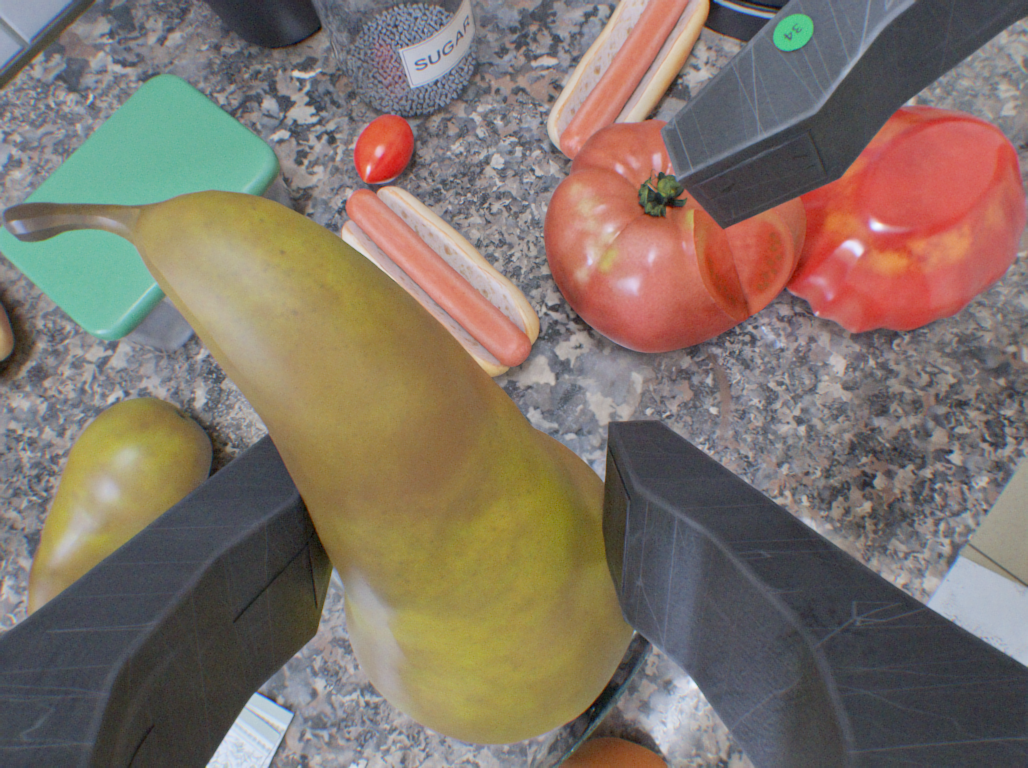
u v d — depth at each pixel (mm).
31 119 443
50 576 333
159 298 342
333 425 78
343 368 76
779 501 350
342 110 428
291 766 336
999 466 347
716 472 106
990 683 70
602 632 124
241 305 72
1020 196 322
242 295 71
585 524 122
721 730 326
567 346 379
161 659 79
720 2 401
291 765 336
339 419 78
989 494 344
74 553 329
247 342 73
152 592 82
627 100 398
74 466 321
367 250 367
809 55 96
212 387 388
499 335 340
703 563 95
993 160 312
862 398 360
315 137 424
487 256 396
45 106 445
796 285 347
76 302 337
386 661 120
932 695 69
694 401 366
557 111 378
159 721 79
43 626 77
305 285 73
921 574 337
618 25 394
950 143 315
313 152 422
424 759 332
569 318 383
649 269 304
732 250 325
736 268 329
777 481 353
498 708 120
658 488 102
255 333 73
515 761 329
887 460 351
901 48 98
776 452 356
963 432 352
